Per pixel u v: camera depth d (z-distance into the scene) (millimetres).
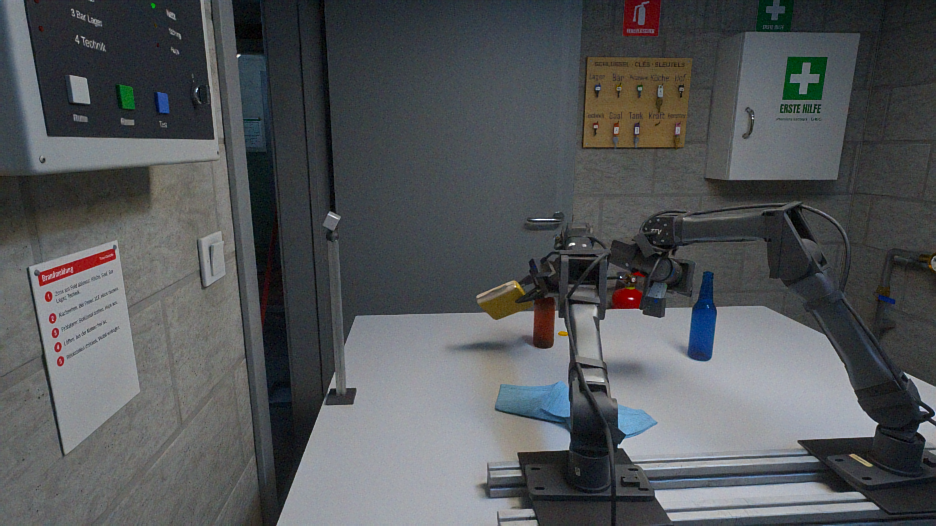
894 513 741
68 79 422
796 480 875
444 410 1116
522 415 1095
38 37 393
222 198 993
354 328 1614
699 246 2324
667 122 2172
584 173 2220
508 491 838
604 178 2230
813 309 864
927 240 1969
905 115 2052
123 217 671
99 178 623
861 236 2269
